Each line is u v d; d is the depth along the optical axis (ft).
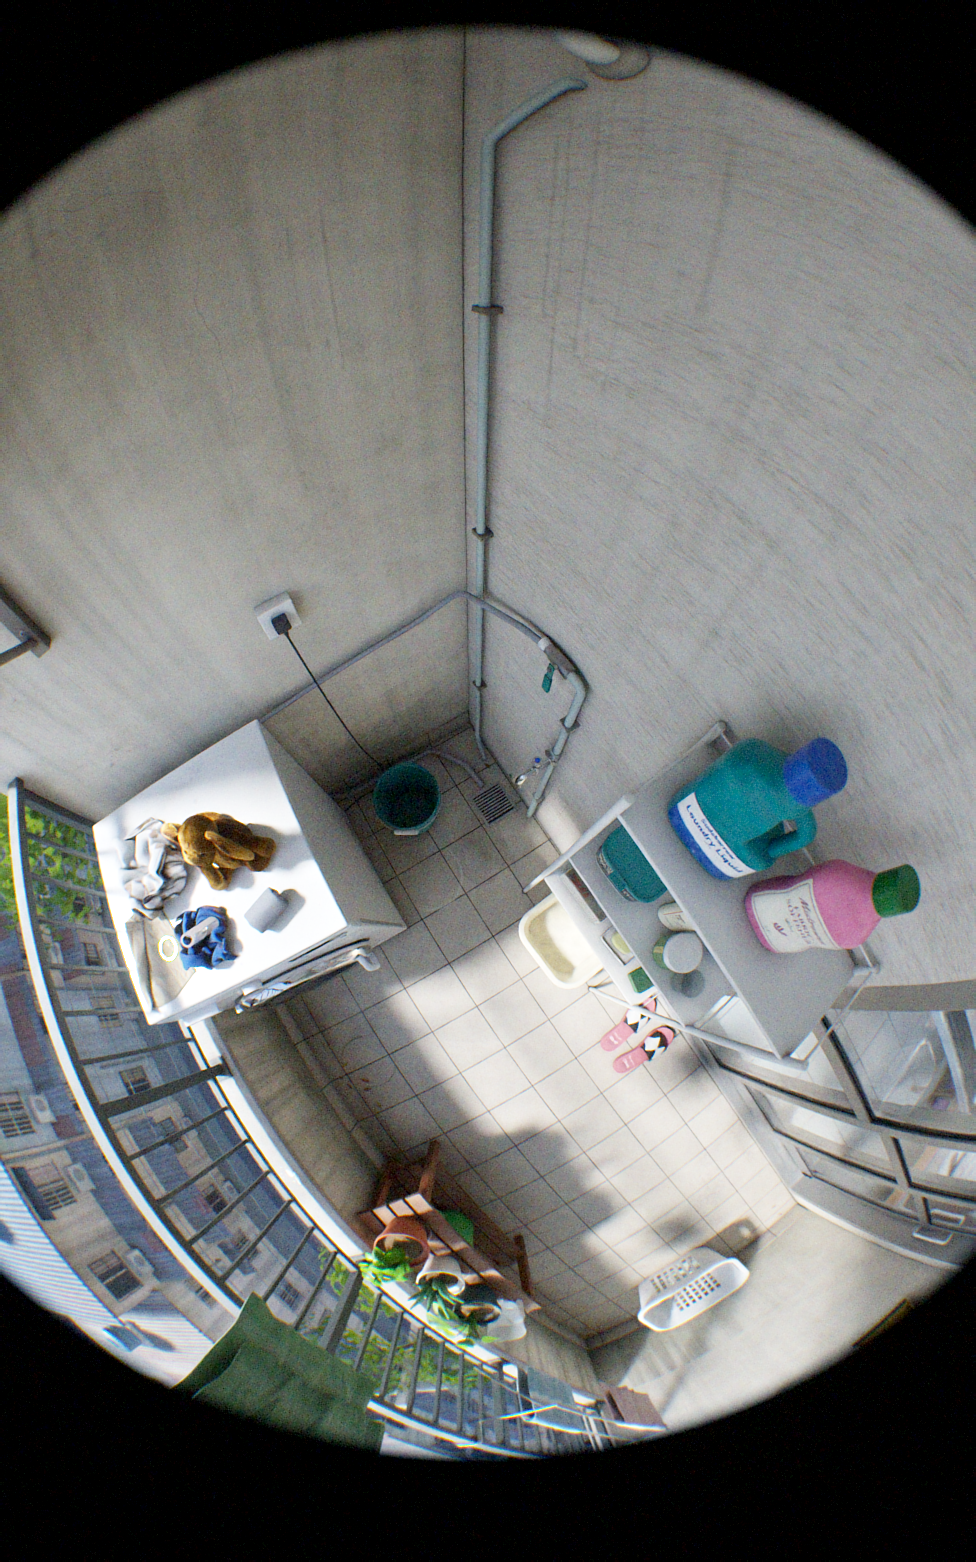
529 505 2.415
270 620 2.801
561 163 0.585
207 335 1.149
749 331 0.760
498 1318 1.531
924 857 1.043
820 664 1.272
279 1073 3.484
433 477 2.712
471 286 1.513
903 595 0.841
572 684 2.922
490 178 0.774
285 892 2.711
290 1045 4.112
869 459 0.717
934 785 0.944
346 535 2.732
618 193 0.607
